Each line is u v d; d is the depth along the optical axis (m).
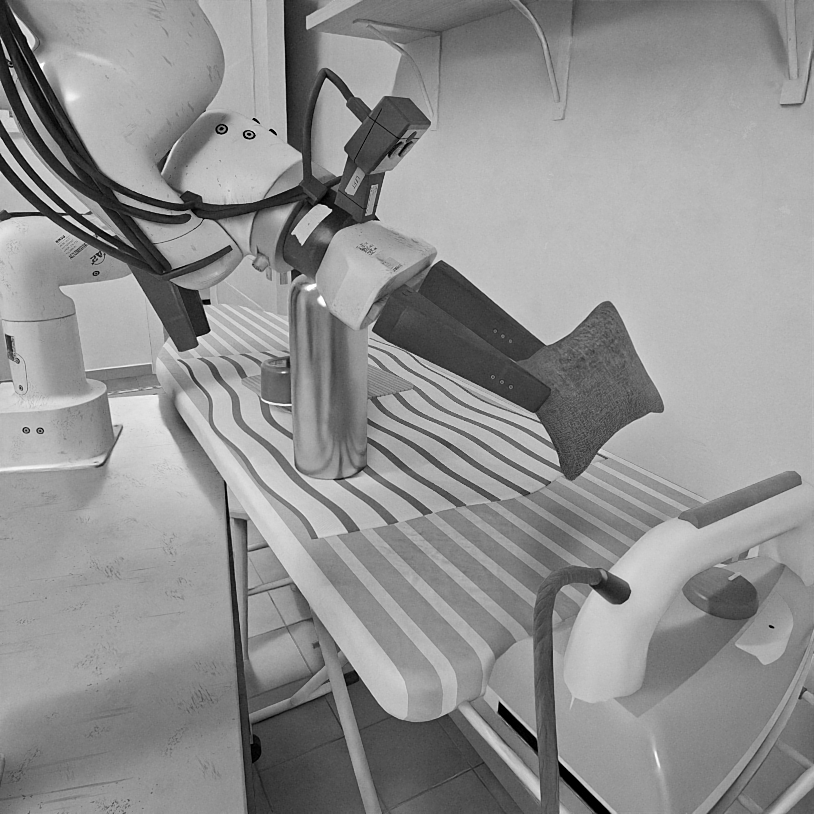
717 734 0.284
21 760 0.354
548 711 0.209
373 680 0.372
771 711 0.326
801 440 0.613
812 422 0.601
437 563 0.463
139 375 3.628
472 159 1.021
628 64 0.724
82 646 0.445
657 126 0.704
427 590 0.432
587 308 0.847
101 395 0.738
